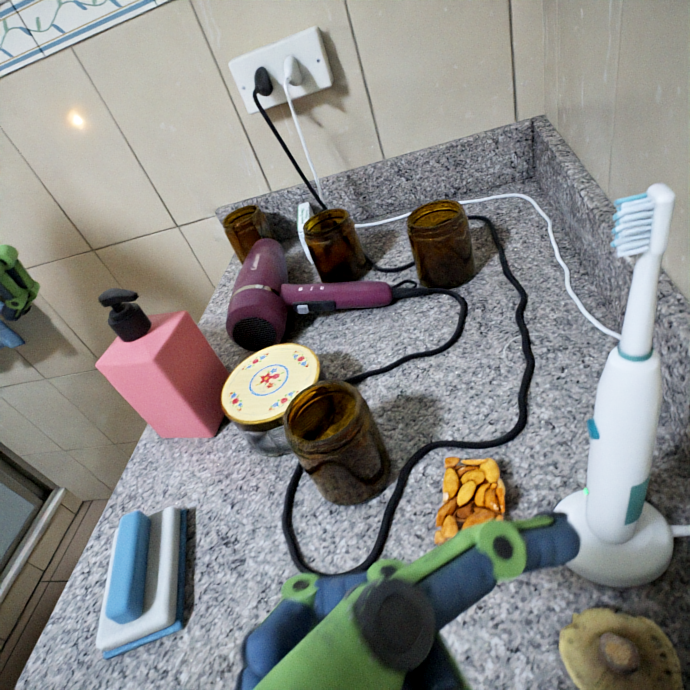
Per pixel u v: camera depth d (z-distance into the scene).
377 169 0.726
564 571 0.306
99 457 1.471
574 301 0.487
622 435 0.218
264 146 0.740
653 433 0.218
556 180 0.578
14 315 0.409
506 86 0.647
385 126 0.700
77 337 1.096
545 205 0.641
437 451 0.405
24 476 1.558
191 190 0.805
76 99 0.721
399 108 0.681
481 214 0.678
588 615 0.272
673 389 0.337
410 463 0.398
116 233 0.883
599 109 0.447
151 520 0.422
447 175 0.721
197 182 0.794
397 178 0.733
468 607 0.128
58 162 0.796
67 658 0.372
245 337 0.565
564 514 0.153
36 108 0.737
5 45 0.678
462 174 0.718
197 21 0.633
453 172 0.717
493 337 0.486
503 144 0.681
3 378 1.237
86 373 1.185
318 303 0.581
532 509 0.343
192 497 0.455
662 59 0.315
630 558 0.282
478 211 0.687
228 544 0.403
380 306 0.590
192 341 0.484
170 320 0.470
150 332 0.457
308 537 0.384
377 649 0.110
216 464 0.478
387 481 0.399
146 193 0.818
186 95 0.699
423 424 0.432
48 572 1.510
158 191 0.813
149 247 0.897
